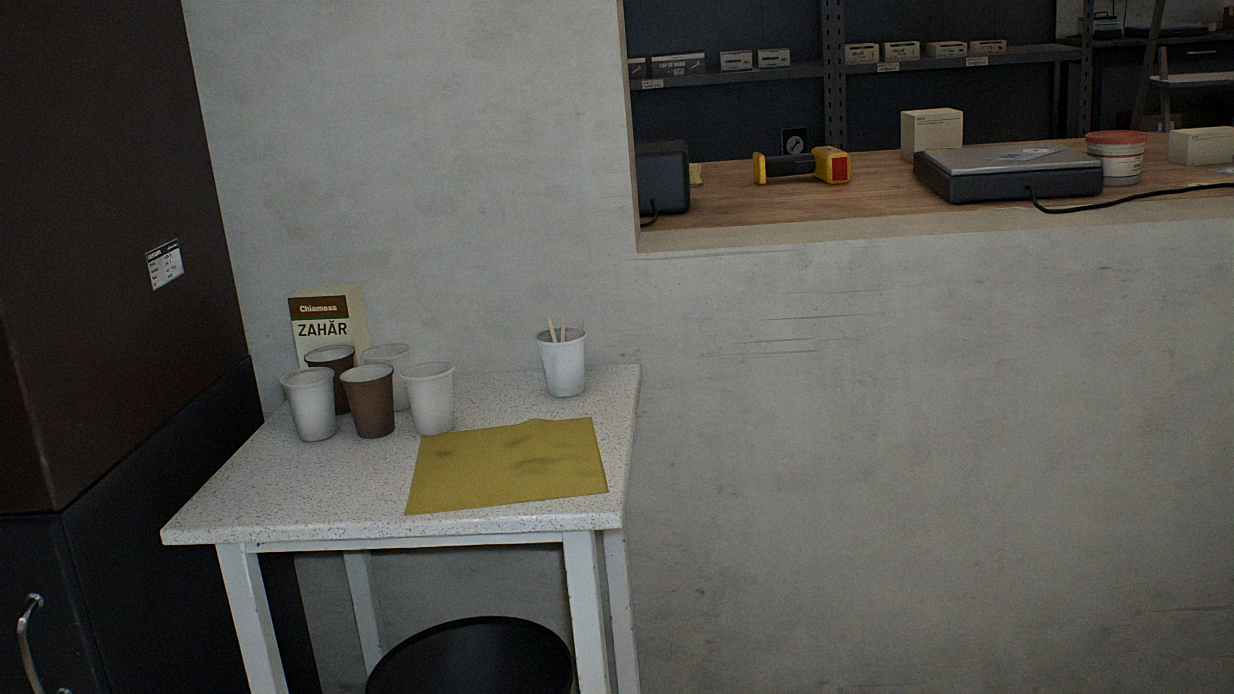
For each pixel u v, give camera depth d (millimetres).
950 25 3955
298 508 1235
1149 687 1791
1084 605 1746
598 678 1284
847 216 1730
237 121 1570
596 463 1288
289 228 1619
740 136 4141
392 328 1662
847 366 1635
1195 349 1591
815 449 1684
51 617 1148
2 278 1051
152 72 1375
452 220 1599
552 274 1617
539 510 1182
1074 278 1568
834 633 1792
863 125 4097
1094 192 1721
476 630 1687
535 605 1811
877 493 1702
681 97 4107
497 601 1813
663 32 4031
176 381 1399
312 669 1802
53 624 1151
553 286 1623
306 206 1606
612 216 1582
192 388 1442
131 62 1322
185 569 1391
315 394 1404
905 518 1714
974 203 1751
